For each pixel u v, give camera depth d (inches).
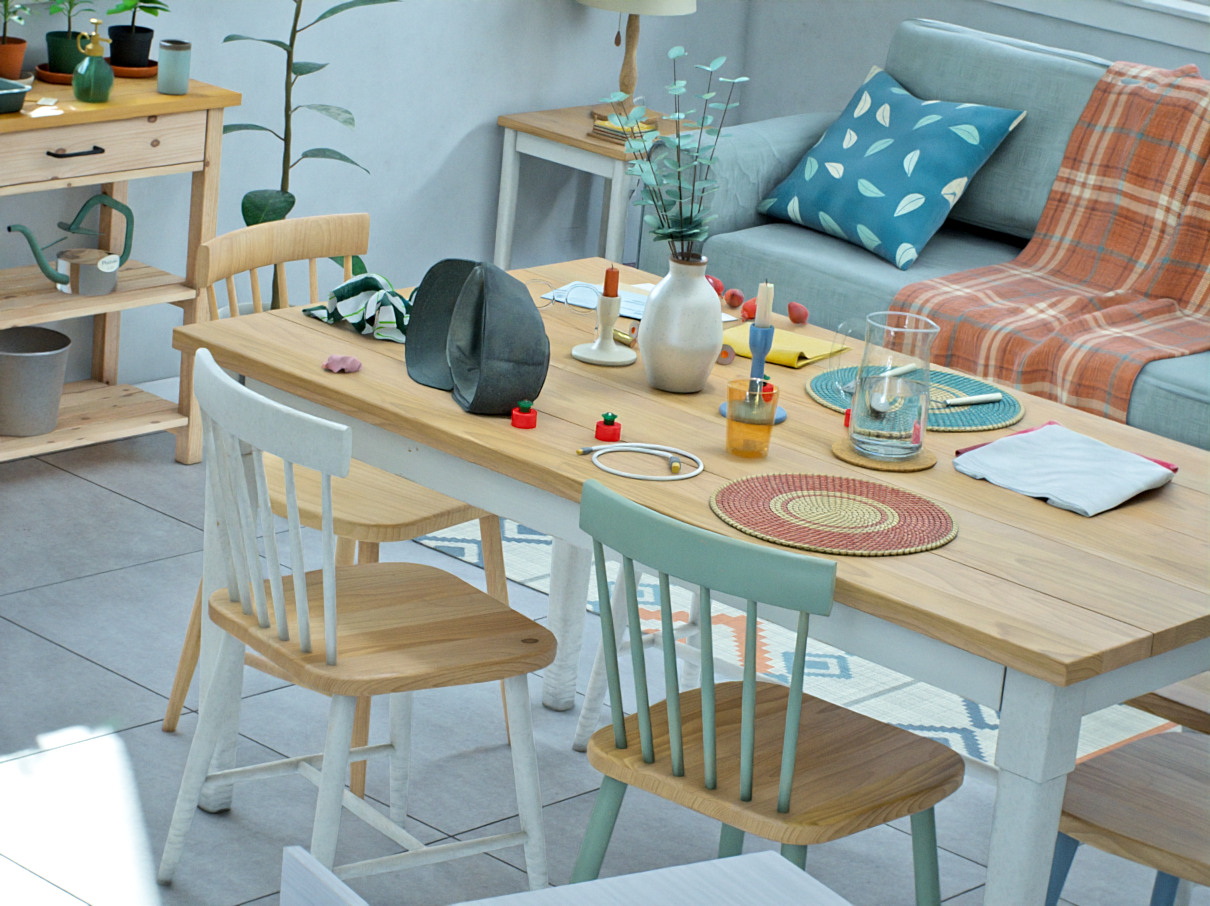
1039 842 160.56
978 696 161.00
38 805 201.31
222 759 201.75
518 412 182.11
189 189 276.43
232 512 182.68
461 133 297.90
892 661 164.30
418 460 184.93
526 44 300.87
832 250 282.23
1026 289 275.05
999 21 302.13
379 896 193.90
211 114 258.29
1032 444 184.50
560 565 221.17
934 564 166.71
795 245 282.68
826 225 284.18
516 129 297.54
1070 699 158.81
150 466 265.23
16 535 246.85
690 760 170.96
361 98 287.87
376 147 290.75
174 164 257.34
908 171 282.00
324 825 179.66
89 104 250.54
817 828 164.73
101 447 268.66
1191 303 271.84
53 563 241.92
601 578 168.28
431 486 184.55
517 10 298.86
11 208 263.36
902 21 296.03
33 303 254.27
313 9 281.05
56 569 240.78
